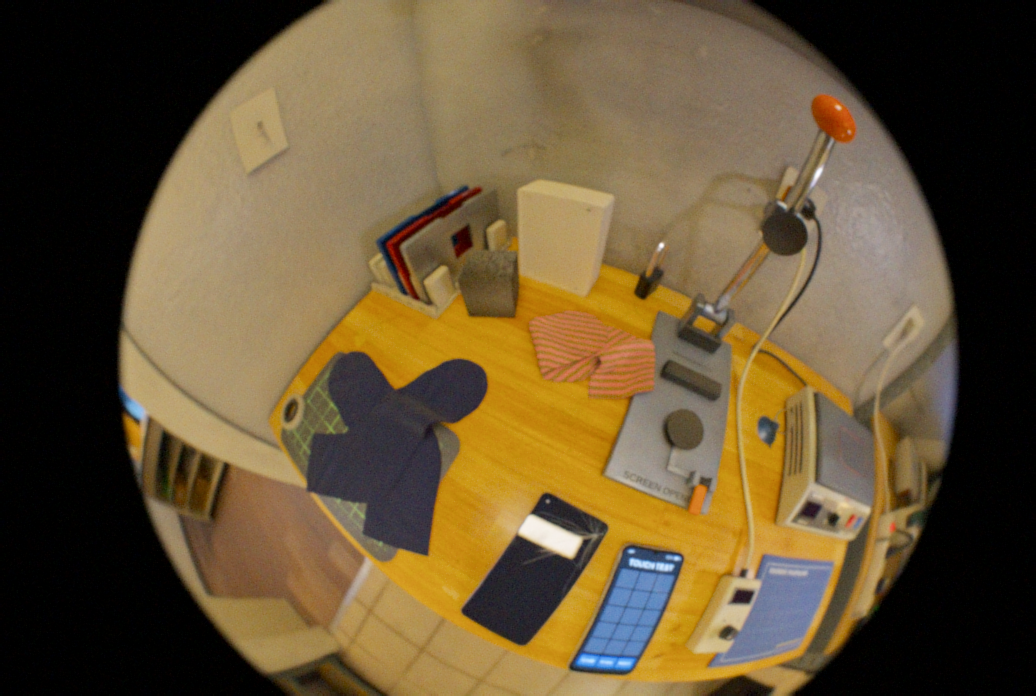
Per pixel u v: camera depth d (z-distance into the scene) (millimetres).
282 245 210
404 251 265
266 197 148
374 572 720
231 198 95
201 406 124
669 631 137
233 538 507
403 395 278
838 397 271
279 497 811
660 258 337
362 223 325
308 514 806
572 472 243
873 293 135
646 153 242
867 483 116
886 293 110
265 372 246
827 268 188
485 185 396
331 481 216
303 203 208
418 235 273
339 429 254
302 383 289
